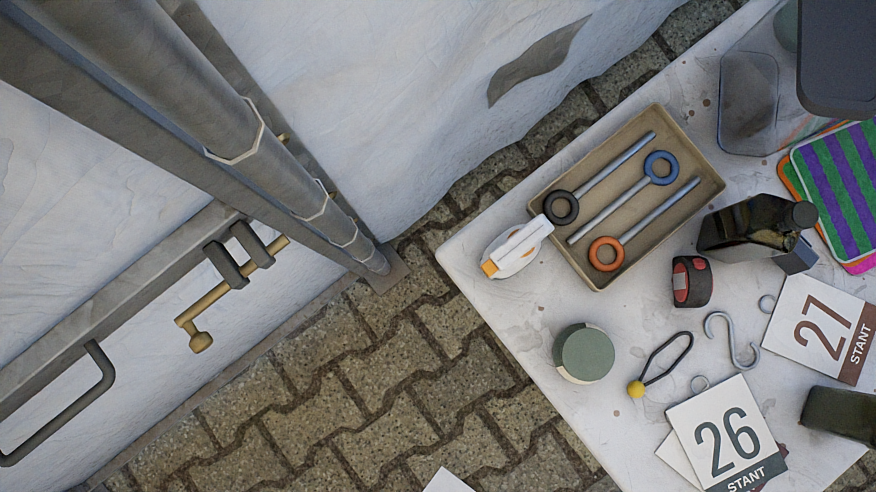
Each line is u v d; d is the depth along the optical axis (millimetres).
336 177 900
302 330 1721
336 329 1720
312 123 683
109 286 641
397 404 1703
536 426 1700
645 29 1576
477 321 1725
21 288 534
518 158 1768
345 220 887
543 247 1000
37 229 475
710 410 971
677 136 1011
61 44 313
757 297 995
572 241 986
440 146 1249
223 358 1502
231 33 438
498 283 995
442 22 659
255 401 1701
